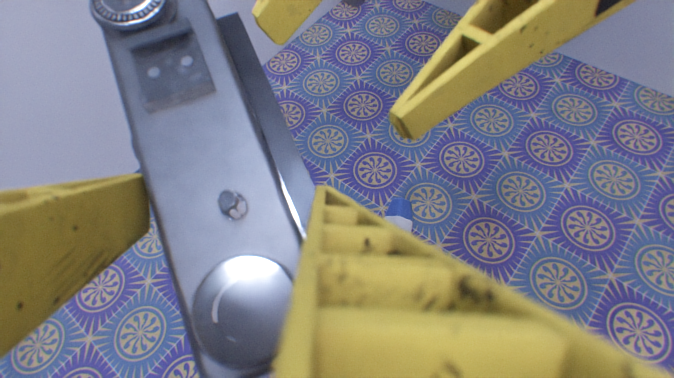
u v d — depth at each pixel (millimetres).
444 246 424
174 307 413
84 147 434
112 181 86
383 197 462
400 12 637
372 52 593
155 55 100
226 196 80
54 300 68
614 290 386
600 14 96
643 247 406
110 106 433
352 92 553
